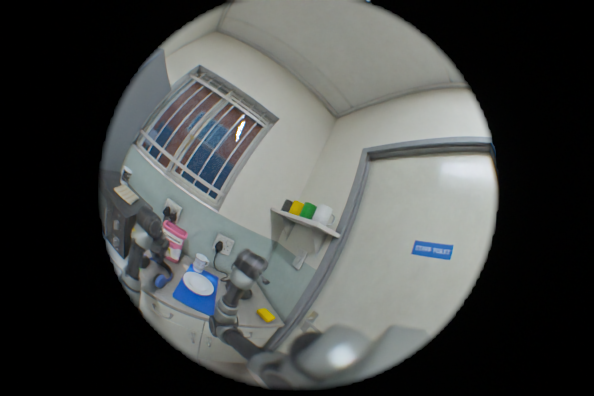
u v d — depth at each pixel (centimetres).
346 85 94.3
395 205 51.4
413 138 50.5
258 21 39.1
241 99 81.9
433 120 39.6
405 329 6.0
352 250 57.3
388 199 56.1
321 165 110.1
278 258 86.1
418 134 48.0
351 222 64.4
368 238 54.4
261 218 91.6
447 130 30.4
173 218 50.8
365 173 72.3
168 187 53.5
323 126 125.0
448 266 17.0
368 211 62.4
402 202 48.9
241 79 75.0
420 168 46.4
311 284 55.2
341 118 130.7
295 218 66.3
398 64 44.8
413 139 50.3
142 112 25.4
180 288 29.0
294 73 99.3
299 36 56.7
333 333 9.4
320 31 46.8
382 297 32.1
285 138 101.2
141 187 39.1
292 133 104.7
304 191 108.5
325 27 41.3
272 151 95.4
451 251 18.9
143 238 13.9
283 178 101.1
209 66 55.4
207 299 35.8
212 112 73.6
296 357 6.6
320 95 117.5
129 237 16.9
